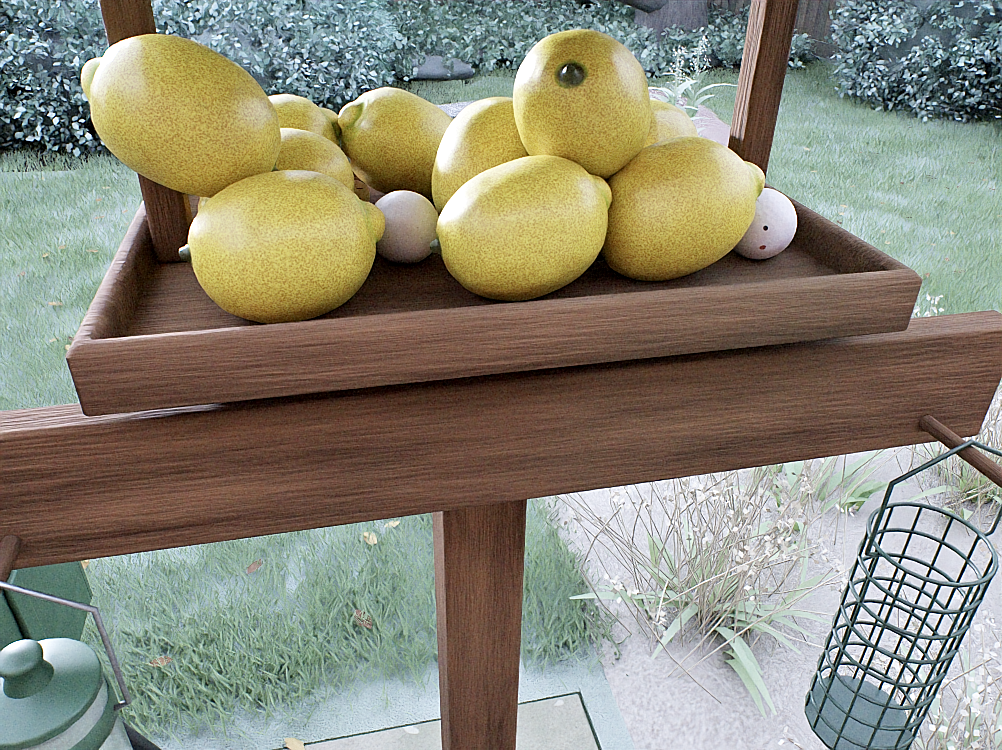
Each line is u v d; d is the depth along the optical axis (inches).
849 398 18.68
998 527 73.96
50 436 14.52
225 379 13.65
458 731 28.22
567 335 14.78
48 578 34.91
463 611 25.02
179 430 15.07
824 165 183.56
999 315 19.21
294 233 14.16
